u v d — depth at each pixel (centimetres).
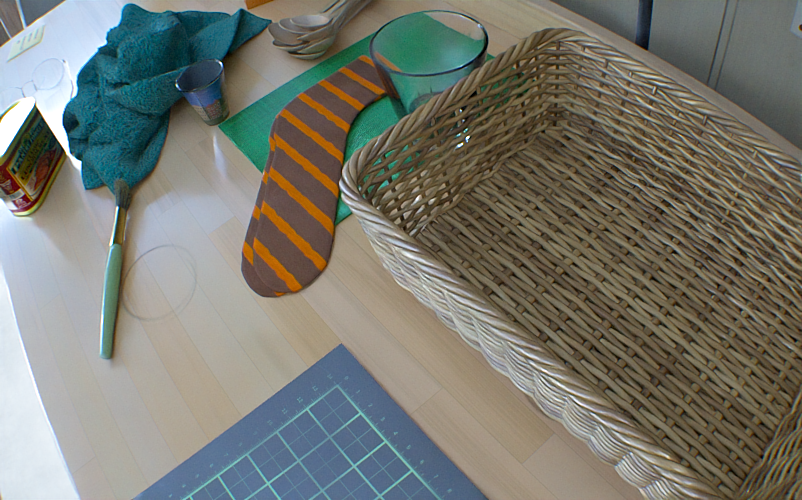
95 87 54.9
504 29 58.1
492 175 45.1
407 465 32.7
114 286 42.6
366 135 50.1
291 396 36.3
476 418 34.3
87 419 36.9
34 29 81.8
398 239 31.0
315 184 46.8
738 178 35.0
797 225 32.5
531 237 41.1
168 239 46.3
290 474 33.1
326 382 36.7
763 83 46.4
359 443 33.9
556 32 40.8
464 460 32.8
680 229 39.8
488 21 59.3
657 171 41.3
